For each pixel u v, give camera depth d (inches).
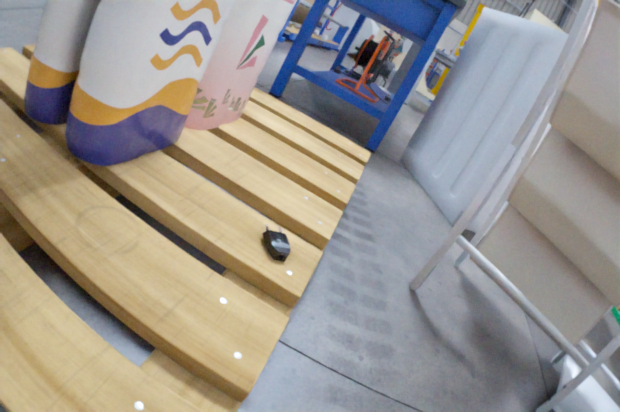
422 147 63.99
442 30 53.34
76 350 8.66
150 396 8.85
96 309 15.96
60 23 13.94
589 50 20.63
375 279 30.82
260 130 30.71
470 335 29.75
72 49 15.19
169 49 15.79
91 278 11.17
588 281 27.24
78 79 14.67
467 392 22.94
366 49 86.15
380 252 35.23
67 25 14.18
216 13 17.31
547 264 30.69
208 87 23.45
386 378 21.39
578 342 27.07
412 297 31.00
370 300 27.96
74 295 15.80
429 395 21.38
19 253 15.43
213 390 10.98
